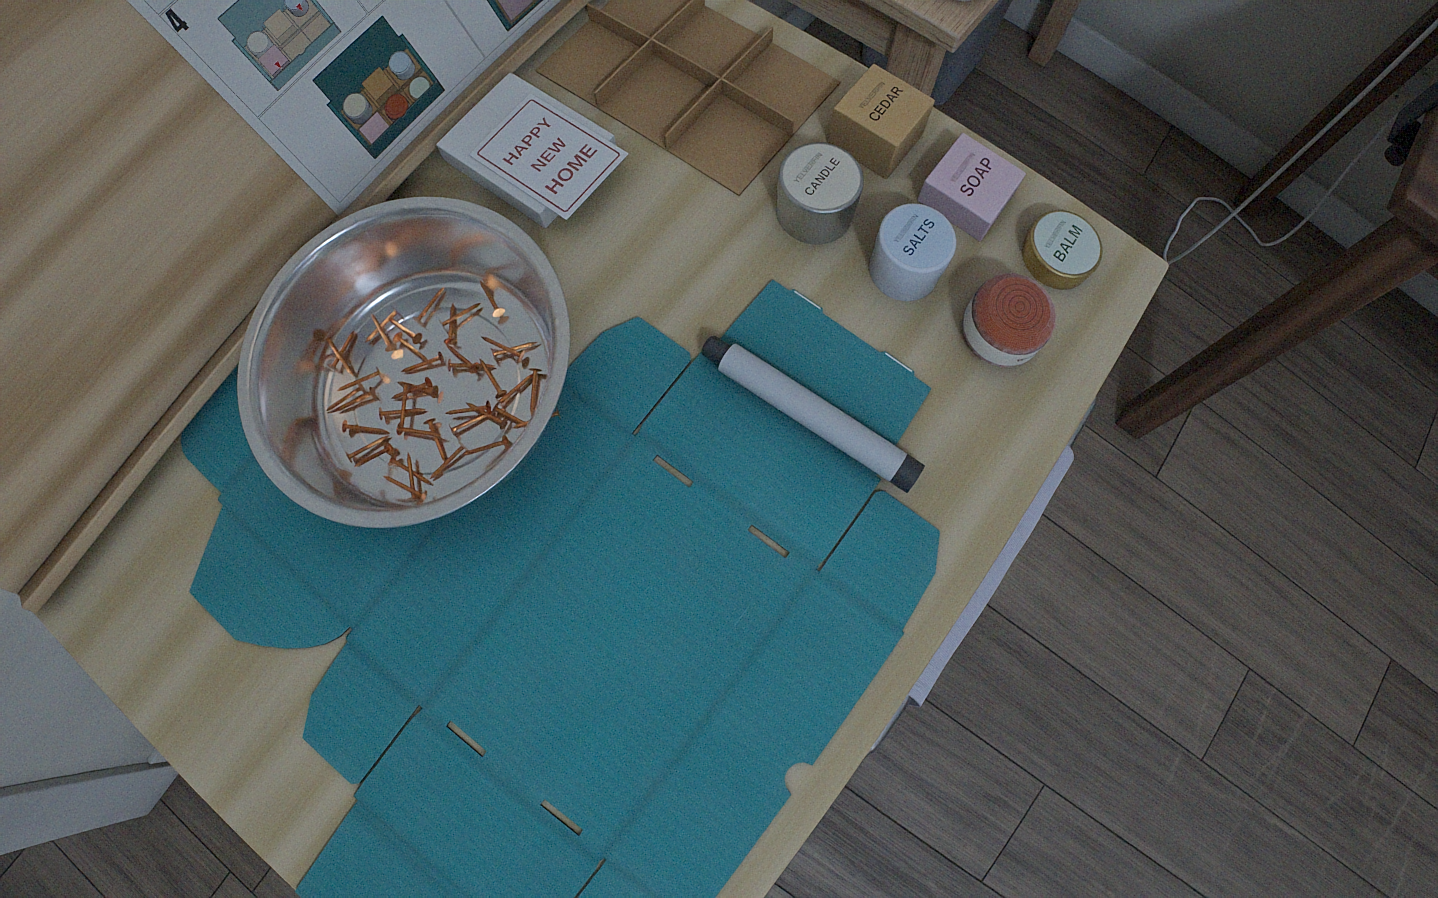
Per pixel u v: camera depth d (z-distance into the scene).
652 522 0.523
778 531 0.523
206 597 0.502
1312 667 1.223
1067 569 1.263
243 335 0.532
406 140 0.581
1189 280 1.408
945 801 1.167
